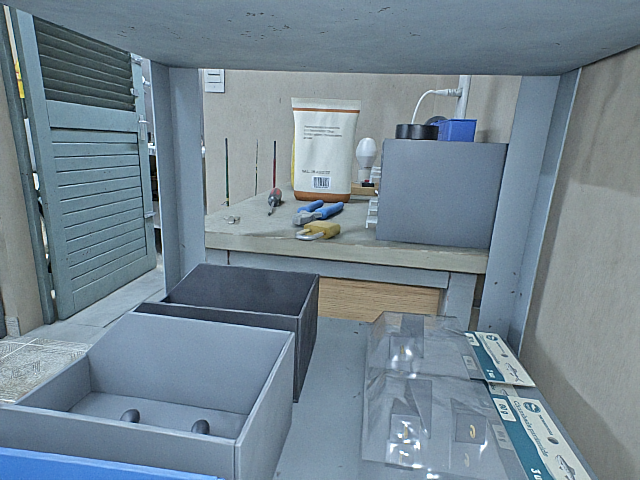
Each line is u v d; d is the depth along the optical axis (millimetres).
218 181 1466
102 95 2125
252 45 282
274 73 1334
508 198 382
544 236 380
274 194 710
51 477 154
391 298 562
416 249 458
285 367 235
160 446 168
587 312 298
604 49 255
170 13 220
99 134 2107
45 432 177
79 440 175
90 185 2066
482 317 417
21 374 1530
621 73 285
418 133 468
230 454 162
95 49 2055
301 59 321
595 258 294
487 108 626
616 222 273
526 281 380
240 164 1436
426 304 556
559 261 347
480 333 370
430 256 456
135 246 2512
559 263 347
